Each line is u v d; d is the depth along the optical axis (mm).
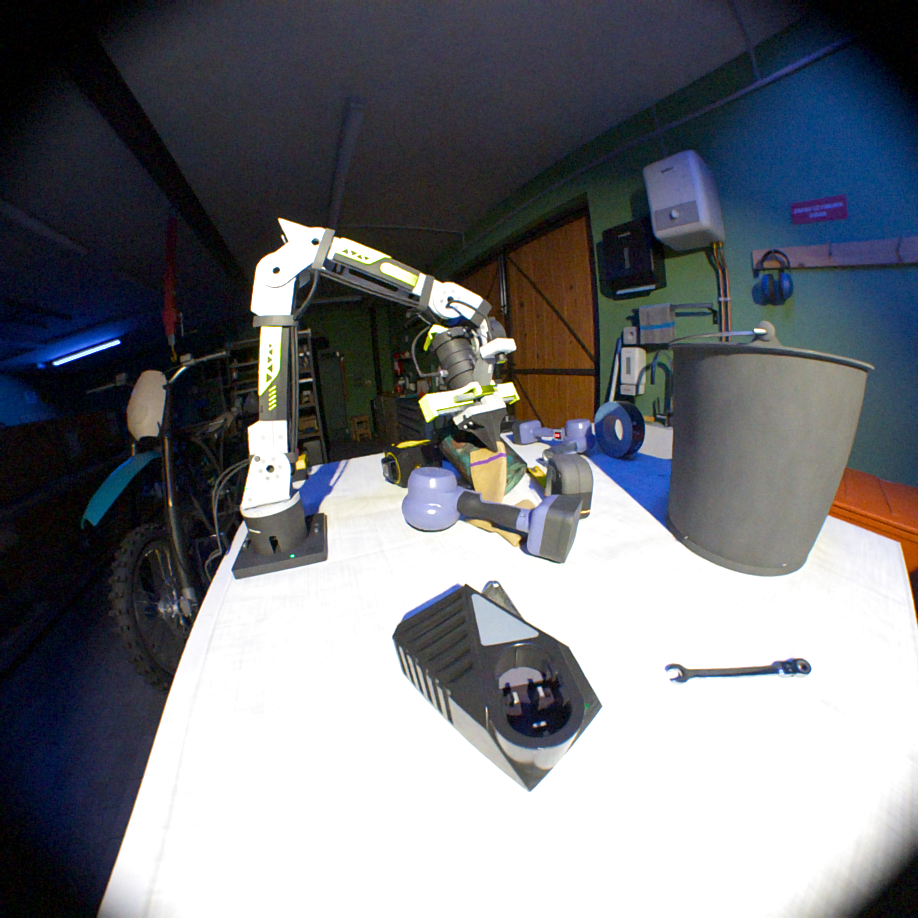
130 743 488
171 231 880
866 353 454
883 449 456
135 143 411
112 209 712
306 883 62
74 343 1935
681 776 109
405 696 202
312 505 576
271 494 369
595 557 365
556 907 57
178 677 179
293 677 209
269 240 1955
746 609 227
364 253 336
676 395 354
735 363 236
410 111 879
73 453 1540
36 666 540
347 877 70
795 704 116
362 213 1924
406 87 712
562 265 1792
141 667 510
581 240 1578
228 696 175
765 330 189
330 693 199
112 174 525
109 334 2297
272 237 1921
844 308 478
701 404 294
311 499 606
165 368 3944
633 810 98
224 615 271
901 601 133
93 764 352
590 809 106
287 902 51
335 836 92
